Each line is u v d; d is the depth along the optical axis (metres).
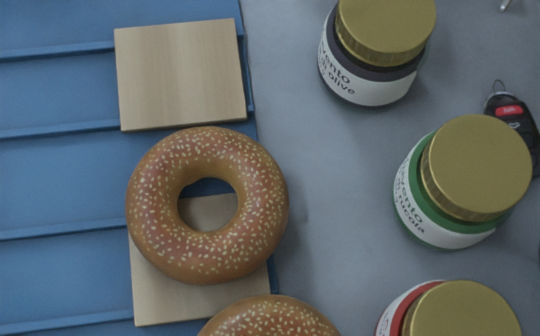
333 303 0.464
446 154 0.409
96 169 0.481
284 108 0.507
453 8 0.541
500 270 0.477
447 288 0.384
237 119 0.486
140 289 0.444
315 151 0.498
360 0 0.440
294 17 0.531
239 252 0.420
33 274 0.456
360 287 0.469
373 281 0.470
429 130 0.507
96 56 0.508
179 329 0.449
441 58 0.526
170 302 0.443
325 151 0.498
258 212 0.429
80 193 0.475
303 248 0.475
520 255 0.481
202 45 0.501
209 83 0.492
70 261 0.460
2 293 0.451
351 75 0.459
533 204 0.493
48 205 0.471
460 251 0.480
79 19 0.517
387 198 0.489
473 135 0.414
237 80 0.494
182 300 0.444
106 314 0.443
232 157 0.443
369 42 0.430
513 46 0.533
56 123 0.490
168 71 0.493
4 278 0.454
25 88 0.497
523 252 0.482
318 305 0.464
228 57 0.499
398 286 0.470
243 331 0.410
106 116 0.493
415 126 0.508
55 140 0.486
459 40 0.532
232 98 0.489
